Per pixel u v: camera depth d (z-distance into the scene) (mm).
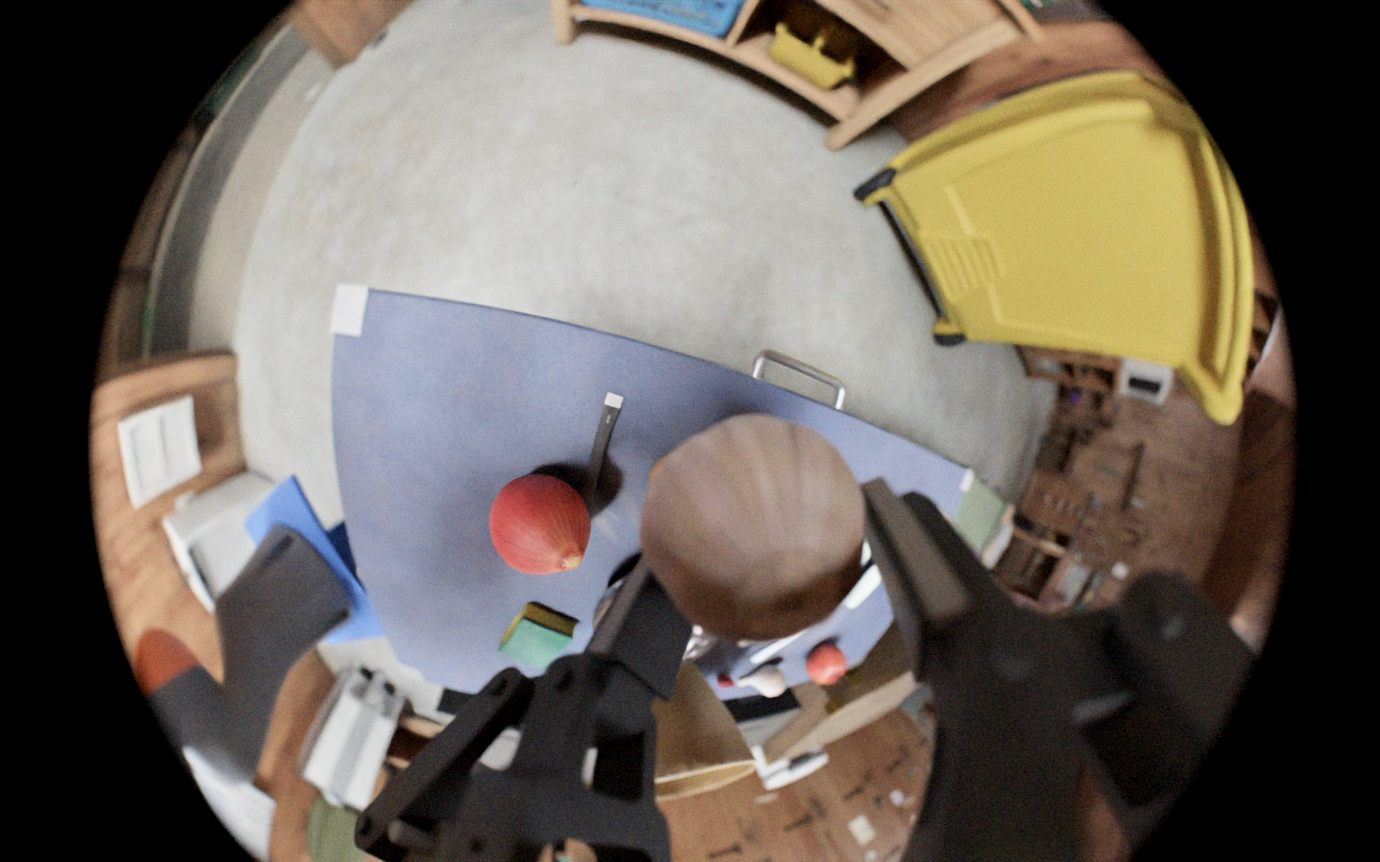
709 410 223
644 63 433
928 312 1000
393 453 162
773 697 596
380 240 428
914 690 1225
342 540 292
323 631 176
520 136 458
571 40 315
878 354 985
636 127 536
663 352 201
